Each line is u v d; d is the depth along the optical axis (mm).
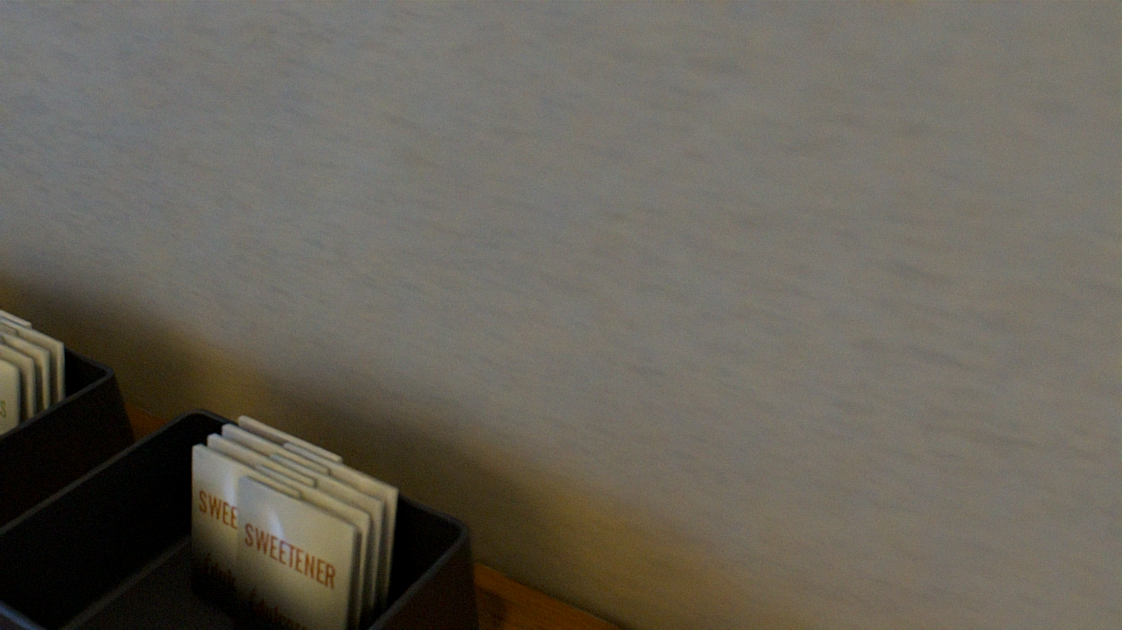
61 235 486
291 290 404
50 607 371
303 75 343
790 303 279
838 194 256
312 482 356
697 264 290
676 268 295
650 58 268
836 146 251
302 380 430
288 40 339
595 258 310
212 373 468
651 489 344
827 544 312
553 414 353
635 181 289
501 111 304
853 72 240
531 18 282
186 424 407
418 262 355
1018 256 239
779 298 280
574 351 333
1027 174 229
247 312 429
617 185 293
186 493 417
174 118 394
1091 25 208
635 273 304
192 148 396
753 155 264
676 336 307
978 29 221
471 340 359
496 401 367
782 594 333
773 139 259
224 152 386
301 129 356
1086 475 255
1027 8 213
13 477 402
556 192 306
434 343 371
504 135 307
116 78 403
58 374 444
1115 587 265
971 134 232
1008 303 245
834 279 268
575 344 332
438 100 315
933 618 303
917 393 270
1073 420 250
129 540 396
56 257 499
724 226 279
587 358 332
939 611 300
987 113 228
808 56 244
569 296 323
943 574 293
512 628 380
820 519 309
